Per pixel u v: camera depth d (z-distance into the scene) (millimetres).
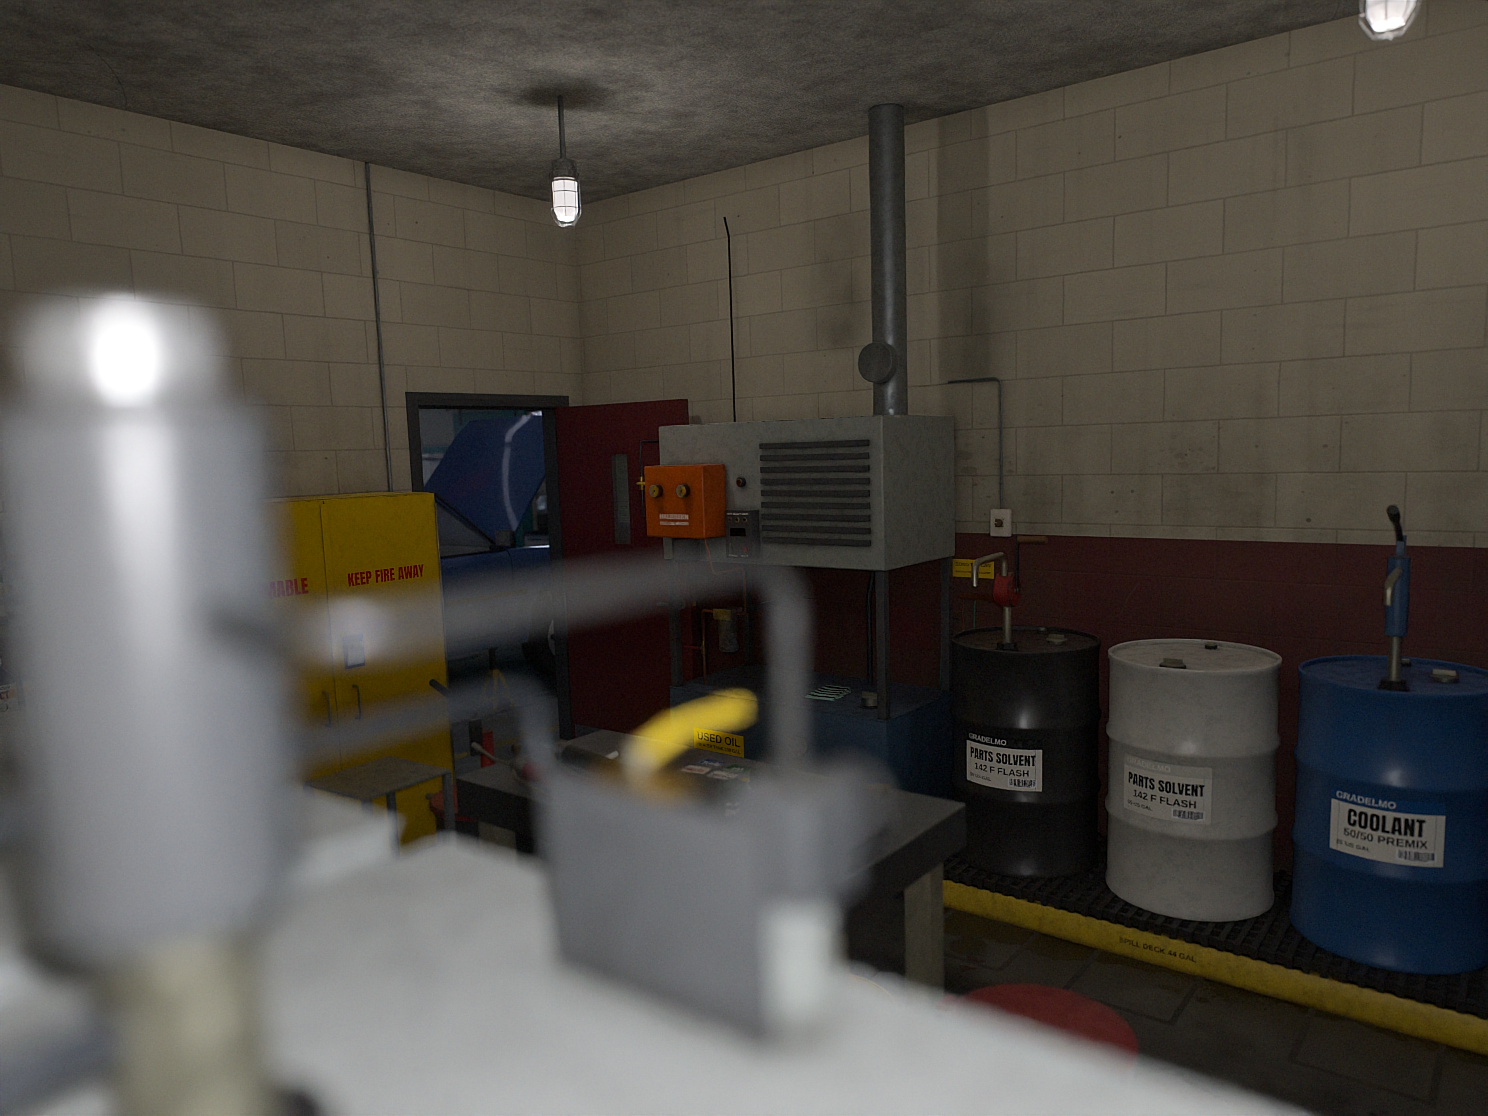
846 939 2326
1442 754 3054
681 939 550
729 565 472
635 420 5493
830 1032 540
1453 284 3419
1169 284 3964
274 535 406
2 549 355
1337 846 3244
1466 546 3480
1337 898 3260
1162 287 3981
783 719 522
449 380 5295
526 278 5652
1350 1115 2738
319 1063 526
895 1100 482
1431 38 3379
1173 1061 2997
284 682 408
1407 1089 2837
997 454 4477
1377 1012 3133
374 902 715
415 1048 537
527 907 700
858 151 4723
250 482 384
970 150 4393
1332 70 3558
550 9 3253
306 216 4655
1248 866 3516
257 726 387
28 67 3588
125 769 358
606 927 587
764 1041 522
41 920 378
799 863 502
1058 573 4370
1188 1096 478
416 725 578
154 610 356
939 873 2673
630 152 4840
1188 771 3483
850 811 529
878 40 3587
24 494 346
